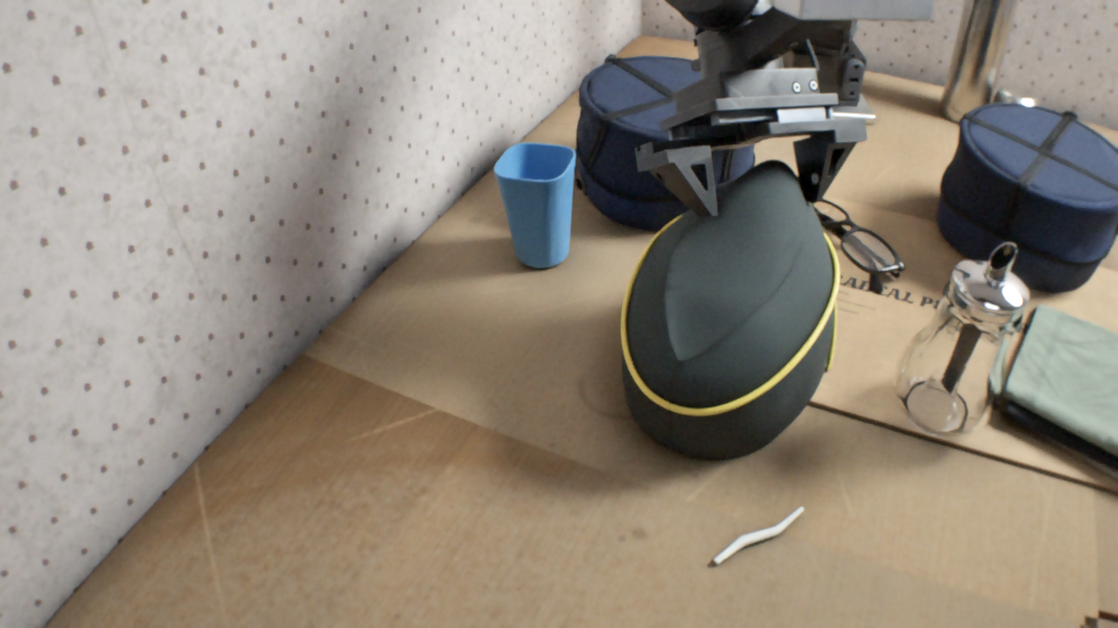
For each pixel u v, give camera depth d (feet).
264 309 1.695
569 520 1.389
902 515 1.329
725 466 1.467
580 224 2.208
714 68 1.403
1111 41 2.470
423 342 1.828
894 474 1.408
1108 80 2.575
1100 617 1.089
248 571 1.319
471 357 1.775
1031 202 1.637
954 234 1.951
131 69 1.176
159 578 1.302
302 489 1.477
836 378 1.621
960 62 2.537
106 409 1.312
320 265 1.853
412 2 1.896
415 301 1.962
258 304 1.671
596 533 1.362
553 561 1.319
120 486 1.381
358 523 1.405
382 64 1.860
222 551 1.355
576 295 1.939
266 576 1.310
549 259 2.003
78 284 1.190
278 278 1.715
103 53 1.109
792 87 1.377
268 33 1.463
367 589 1.286
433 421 1.614
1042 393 1.459
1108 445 1.293
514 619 1.229
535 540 1.358
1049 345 1.586
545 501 1.428
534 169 2.010
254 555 1.348
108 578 1.297
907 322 1.752
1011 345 1.655
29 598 1.184
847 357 1.672
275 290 1.715
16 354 1.092
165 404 1.462
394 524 1.401
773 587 1.239
